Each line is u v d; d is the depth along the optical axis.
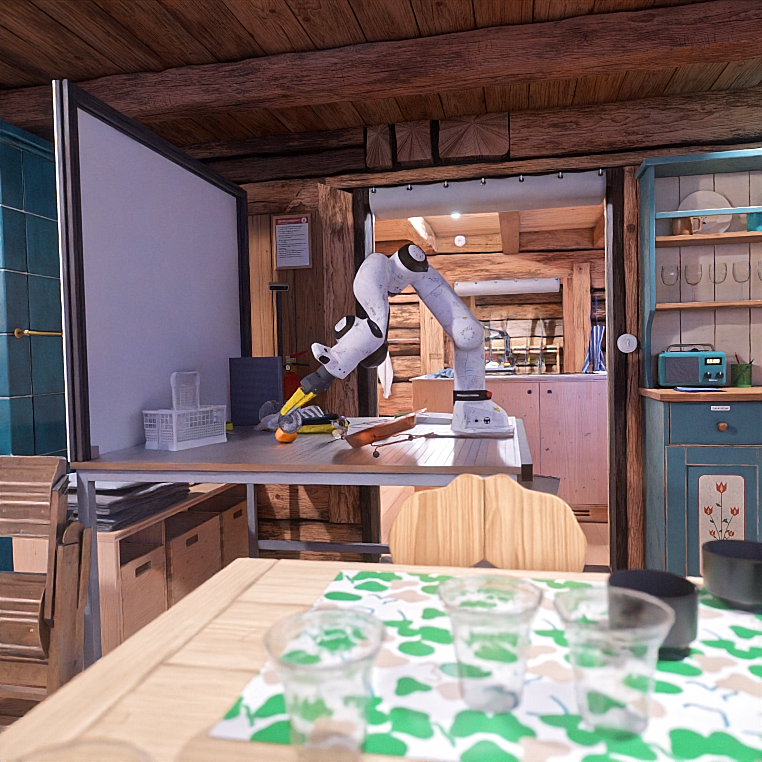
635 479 2.920
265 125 3.085
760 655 0.638
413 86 2.335
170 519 2.851
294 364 3.122
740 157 2.571
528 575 0.887
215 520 2.856
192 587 2.646
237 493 3.271
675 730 0.516
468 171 3.025
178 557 2.541
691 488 2.456
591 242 5.819
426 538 0.975
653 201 2.667
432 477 1.617
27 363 2.290
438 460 1.680
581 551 0.922
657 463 2.595
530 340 9.739
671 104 2.834
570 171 2.975
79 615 1.772
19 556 2.198
